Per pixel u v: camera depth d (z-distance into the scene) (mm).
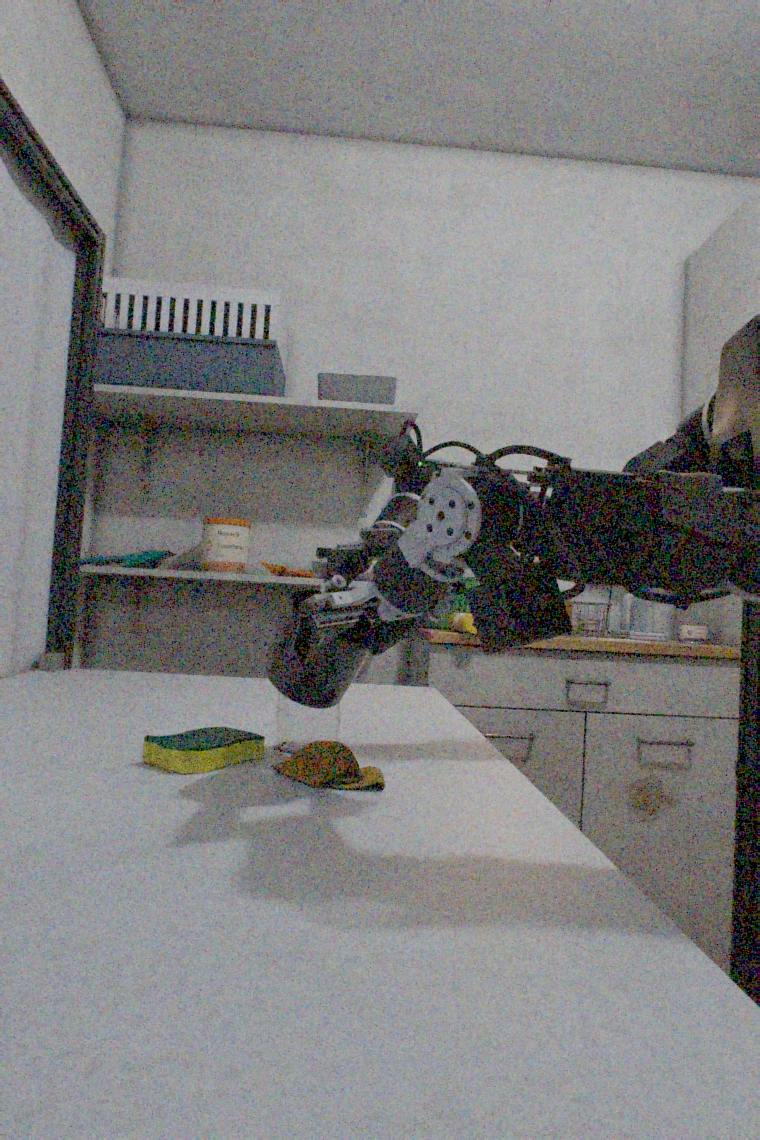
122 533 2144
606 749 1767
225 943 345
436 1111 236
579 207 2283
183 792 608
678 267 2293
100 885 405
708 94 1969
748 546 462
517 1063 264
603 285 2275
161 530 2152
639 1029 291
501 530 506
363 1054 265
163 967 319
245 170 2222
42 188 1322
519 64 1903
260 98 2088
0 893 386
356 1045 270
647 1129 233
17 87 1446
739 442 755
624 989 322
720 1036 288
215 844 484
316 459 2191
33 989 295
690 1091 253
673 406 2269
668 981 331
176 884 413
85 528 2078
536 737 1758
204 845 481
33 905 374
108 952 330
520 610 472
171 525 2154
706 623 2035
